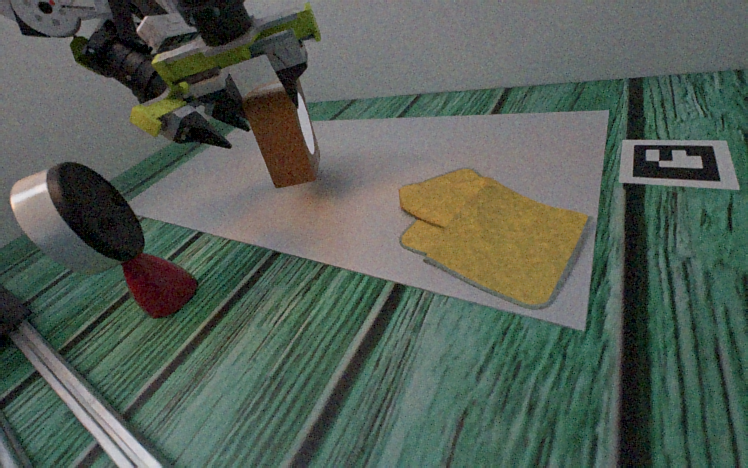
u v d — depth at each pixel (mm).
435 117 624
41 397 363
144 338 390
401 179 494
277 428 269
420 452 230
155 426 300
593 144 434
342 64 786
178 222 582
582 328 261
